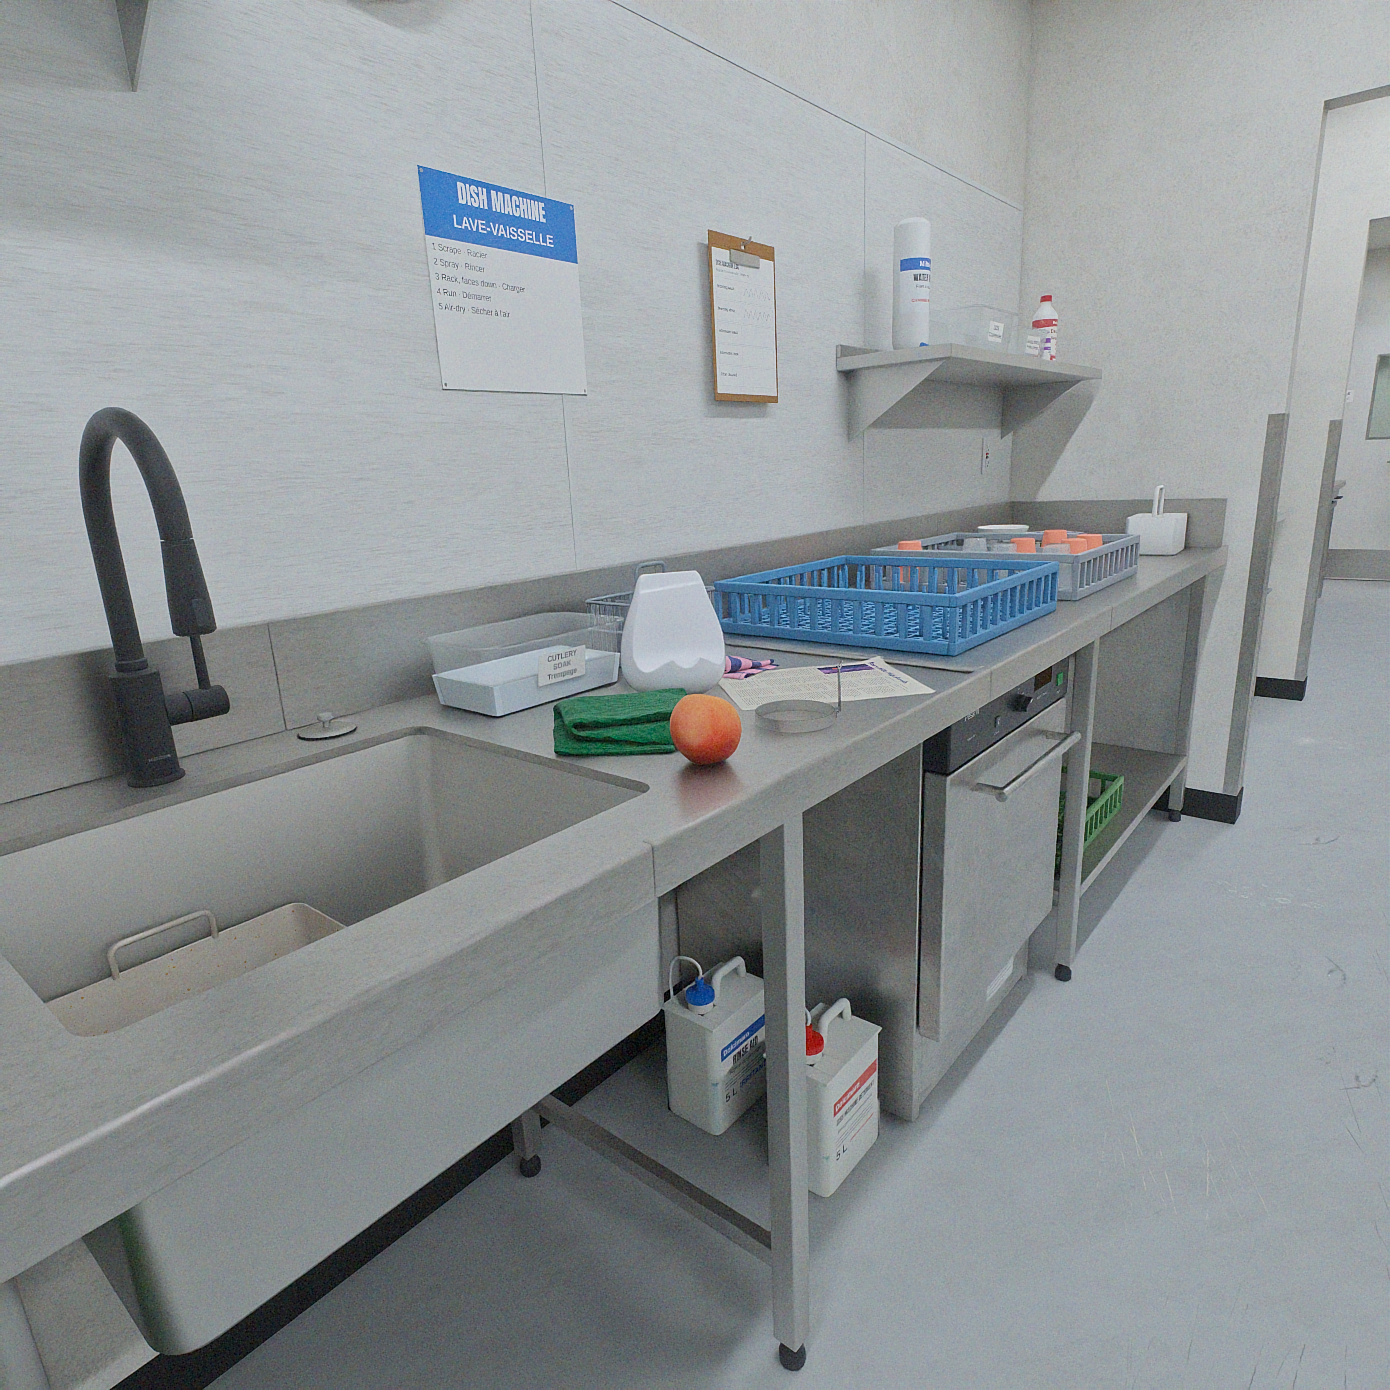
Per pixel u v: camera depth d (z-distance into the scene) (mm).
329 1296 1363
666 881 770
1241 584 2716
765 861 1020
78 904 894
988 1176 1528
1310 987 2010
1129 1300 1294
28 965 867
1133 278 2712
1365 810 2943
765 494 1976
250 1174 609
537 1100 821
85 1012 891
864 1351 1239
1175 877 2551
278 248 1106
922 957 1533
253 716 1136
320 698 1203
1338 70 2305
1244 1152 1553
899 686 1245
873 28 2064
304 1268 654
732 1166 1578
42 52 903
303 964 598
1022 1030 1910
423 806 1194
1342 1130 1591
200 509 1077
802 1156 1131
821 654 1469
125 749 973
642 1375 1221
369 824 1138
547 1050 821
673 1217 1476
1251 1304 1279
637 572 1474
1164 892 2469
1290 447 4005
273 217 1096
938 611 1765
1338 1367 1187
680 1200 1295
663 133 1587
